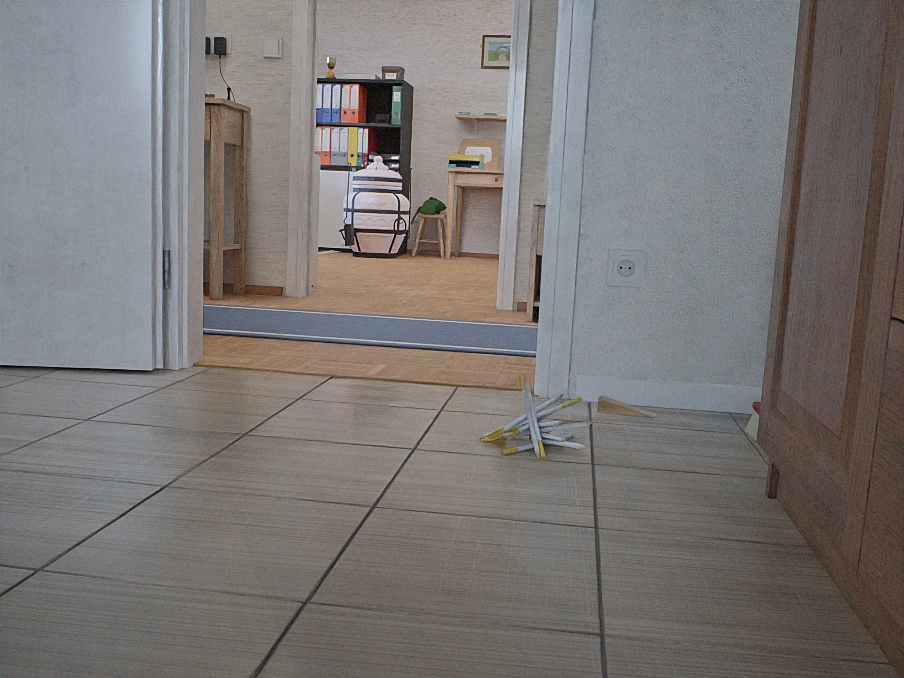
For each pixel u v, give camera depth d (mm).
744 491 1345
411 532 1110
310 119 3750
